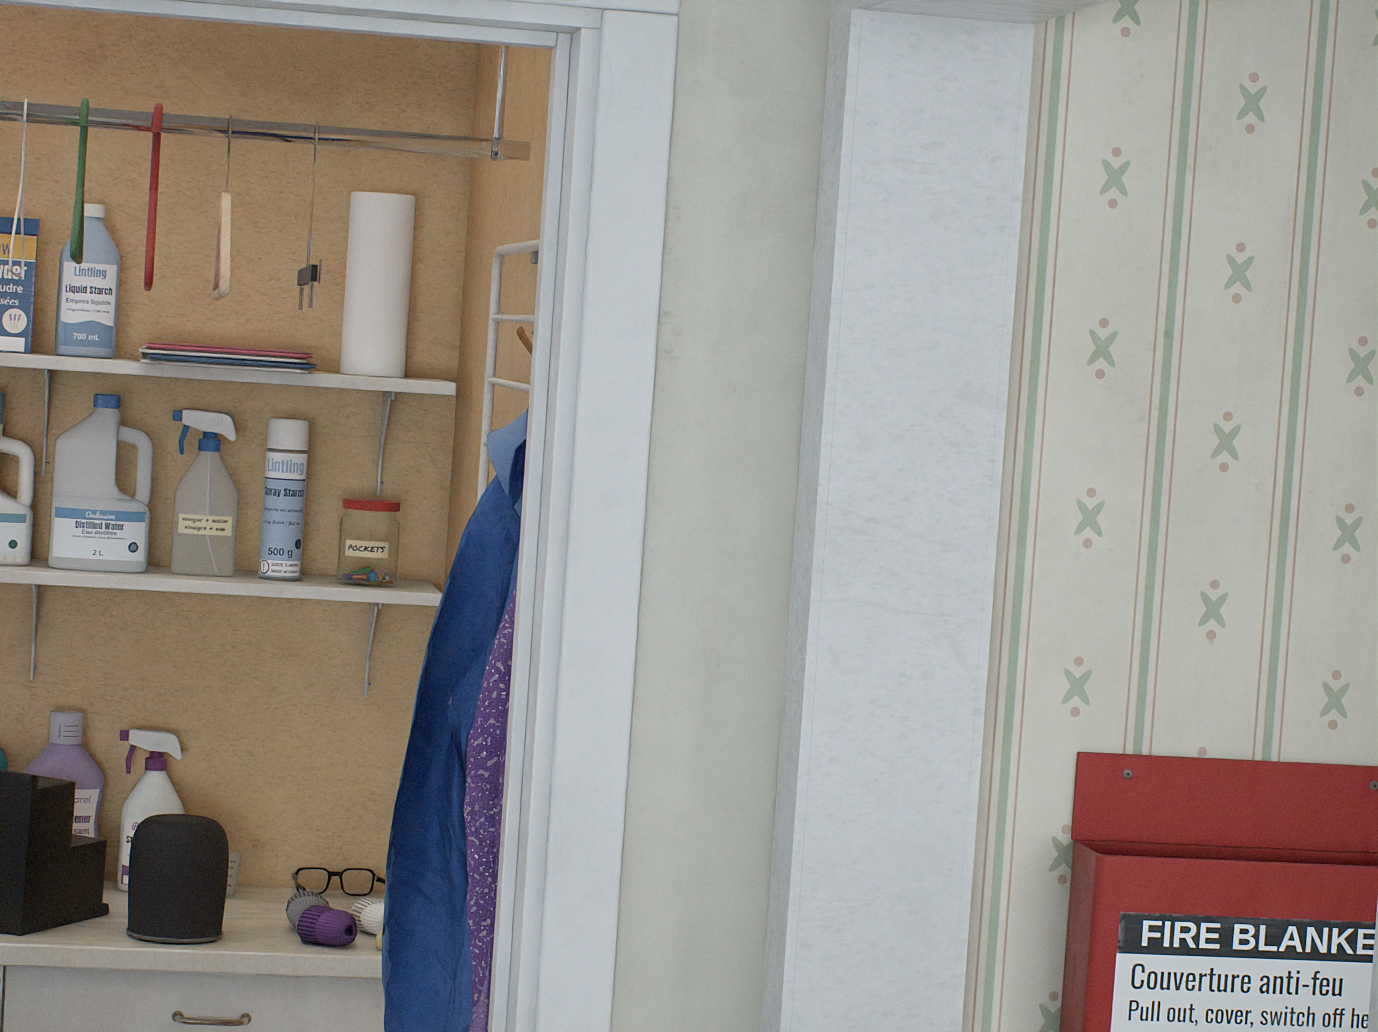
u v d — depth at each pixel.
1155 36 2.507
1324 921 2.495
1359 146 2.539
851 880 2.407
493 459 3.605
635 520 2.453
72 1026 4.671
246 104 5.141
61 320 4.967
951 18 2.379
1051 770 2.531
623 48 2.429
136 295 5.132
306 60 5.151
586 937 2.467
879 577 2.396
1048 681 2.526
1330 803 2.565
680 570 2.474
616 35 2.428
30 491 4.980
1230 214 2.525
